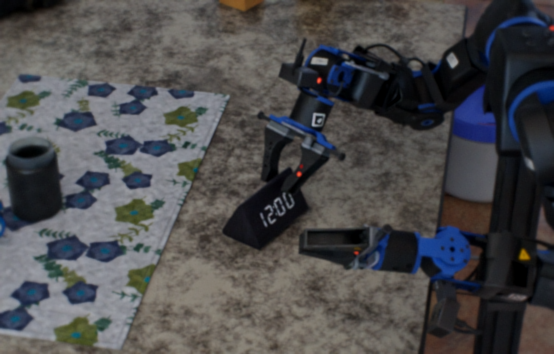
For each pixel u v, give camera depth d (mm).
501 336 1955
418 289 1767
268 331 1688
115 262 1807
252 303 1738
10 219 1894
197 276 1788
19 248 1833
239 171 2019
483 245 1657
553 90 1623
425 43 2402
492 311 1926
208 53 2361
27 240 1850
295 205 1902
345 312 1723
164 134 2105
